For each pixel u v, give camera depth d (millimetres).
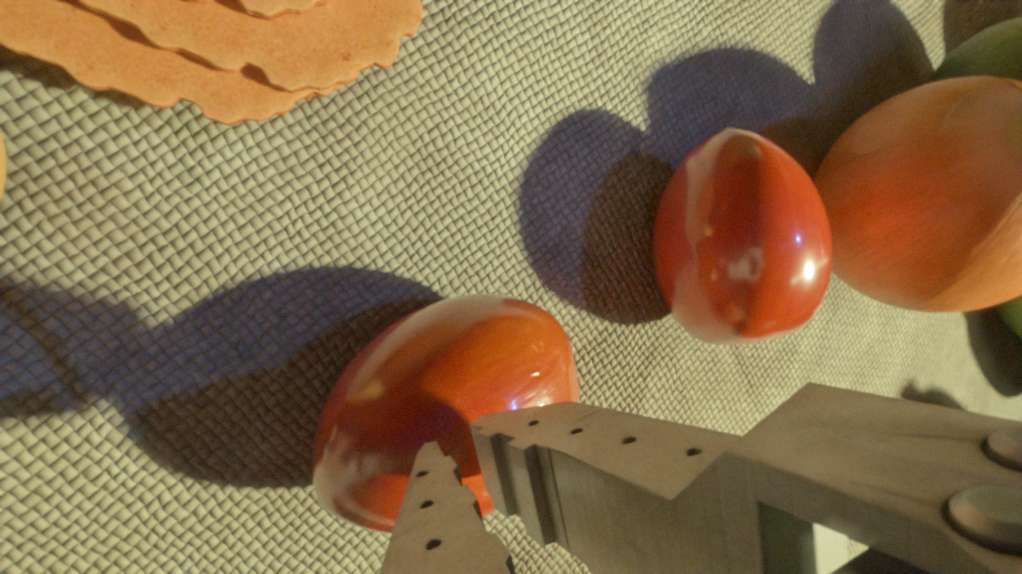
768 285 137
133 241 113
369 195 135
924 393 270
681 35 173
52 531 113
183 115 115
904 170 157
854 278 183
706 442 68
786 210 135
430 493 75
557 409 92
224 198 120
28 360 108
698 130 182
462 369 105
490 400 104
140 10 91
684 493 55
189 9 94
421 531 65
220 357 123
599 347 173
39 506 111
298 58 103
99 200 109
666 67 172
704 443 68
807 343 222
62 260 108
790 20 195
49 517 112
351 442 103
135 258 113
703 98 181
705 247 142
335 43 106
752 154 140
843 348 235
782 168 138
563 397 115
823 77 207
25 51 89
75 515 114
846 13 209
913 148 157
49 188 105
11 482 109
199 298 120
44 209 106
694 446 67
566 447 77
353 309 136
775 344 213
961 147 149
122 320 114
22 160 103
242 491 129
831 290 225
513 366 108
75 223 108
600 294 171
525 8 146
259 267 125
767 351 211
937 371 274
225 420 125
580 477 73
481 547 59
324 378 134
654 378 186
